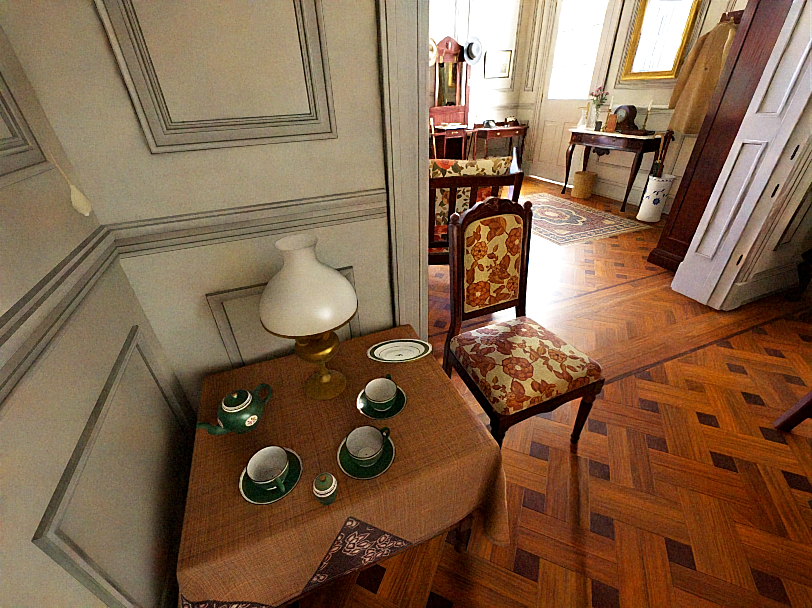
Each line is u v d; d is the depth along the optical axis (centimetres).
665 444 150.9
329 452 87.7
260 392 106.4
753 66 215.0
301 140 96.6
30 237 63.4
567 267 298.6
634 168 388.4
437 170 212.4
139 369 93.2
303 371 113.7
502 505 92.1
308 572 83.2
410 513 87.6
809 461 141.7
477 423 92.9
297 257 81.5
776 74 185.6
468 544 121.1
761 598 105.4
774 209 200.2
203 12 78.8
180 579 67.0
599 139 421.9
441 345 215.1
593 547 118.7
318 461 85.7
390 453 85.2
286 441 91.0
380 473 80.3
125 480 74.9
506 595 108.5
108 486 68.7
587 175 455.8
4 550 44.8
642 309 239.6
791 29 176.7
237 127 90.2
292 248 87.5
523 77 565.0
